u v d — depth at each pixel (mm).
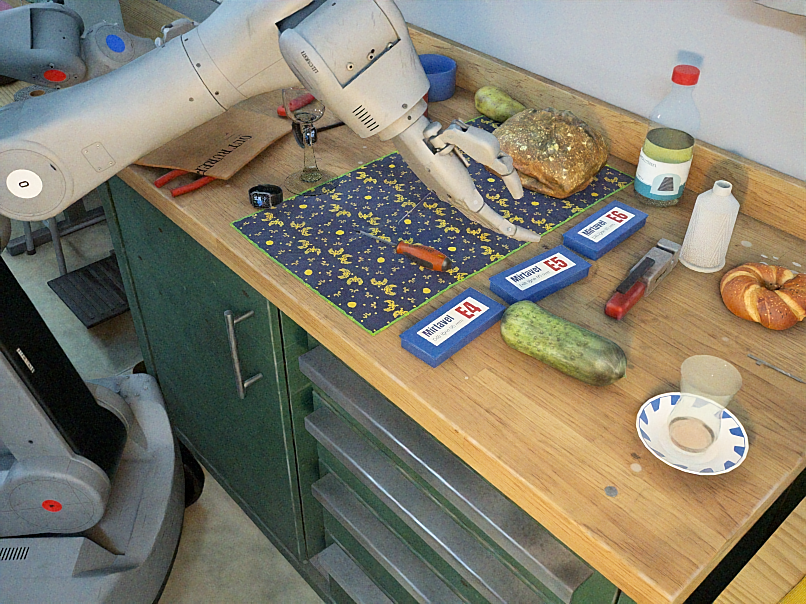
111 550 1344
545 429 794
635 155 1202
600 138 1147
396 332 907
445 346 863
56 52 1113
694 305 949
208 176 1153
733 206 953
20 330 1140
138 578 1289
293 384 1224
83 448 1249
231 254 1038
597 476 749
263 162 1208
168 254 1325
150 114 731
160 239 1323
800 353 885
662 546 691
